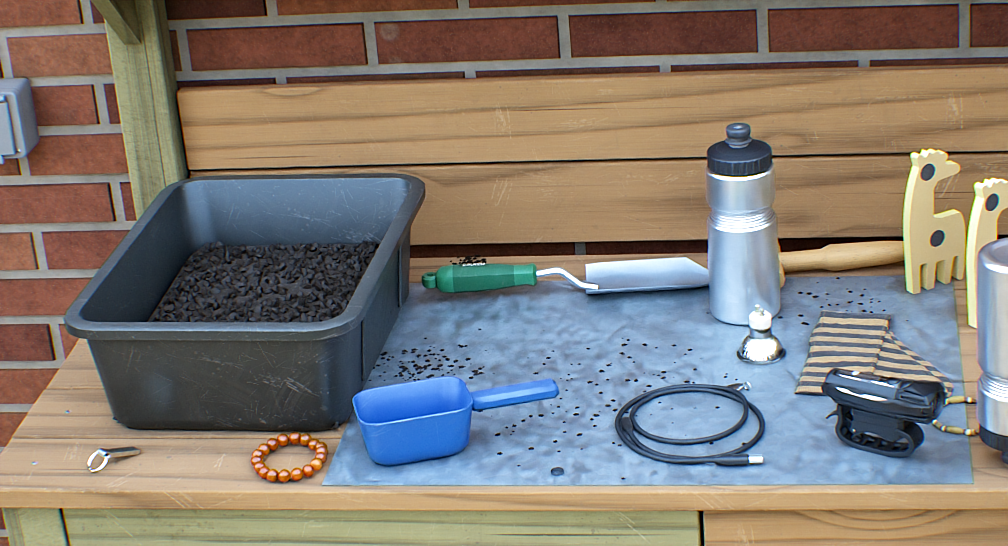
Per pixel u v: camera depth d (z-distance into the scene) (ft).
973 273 7.267
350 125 8.180
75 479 6.912
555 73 8.117
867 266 7.831
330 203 7.949
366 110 8.145
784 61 7.989
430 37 8.121
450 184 8.229
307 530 6.885
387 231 7.435
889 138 7.909
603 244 8.395
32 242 8.742
